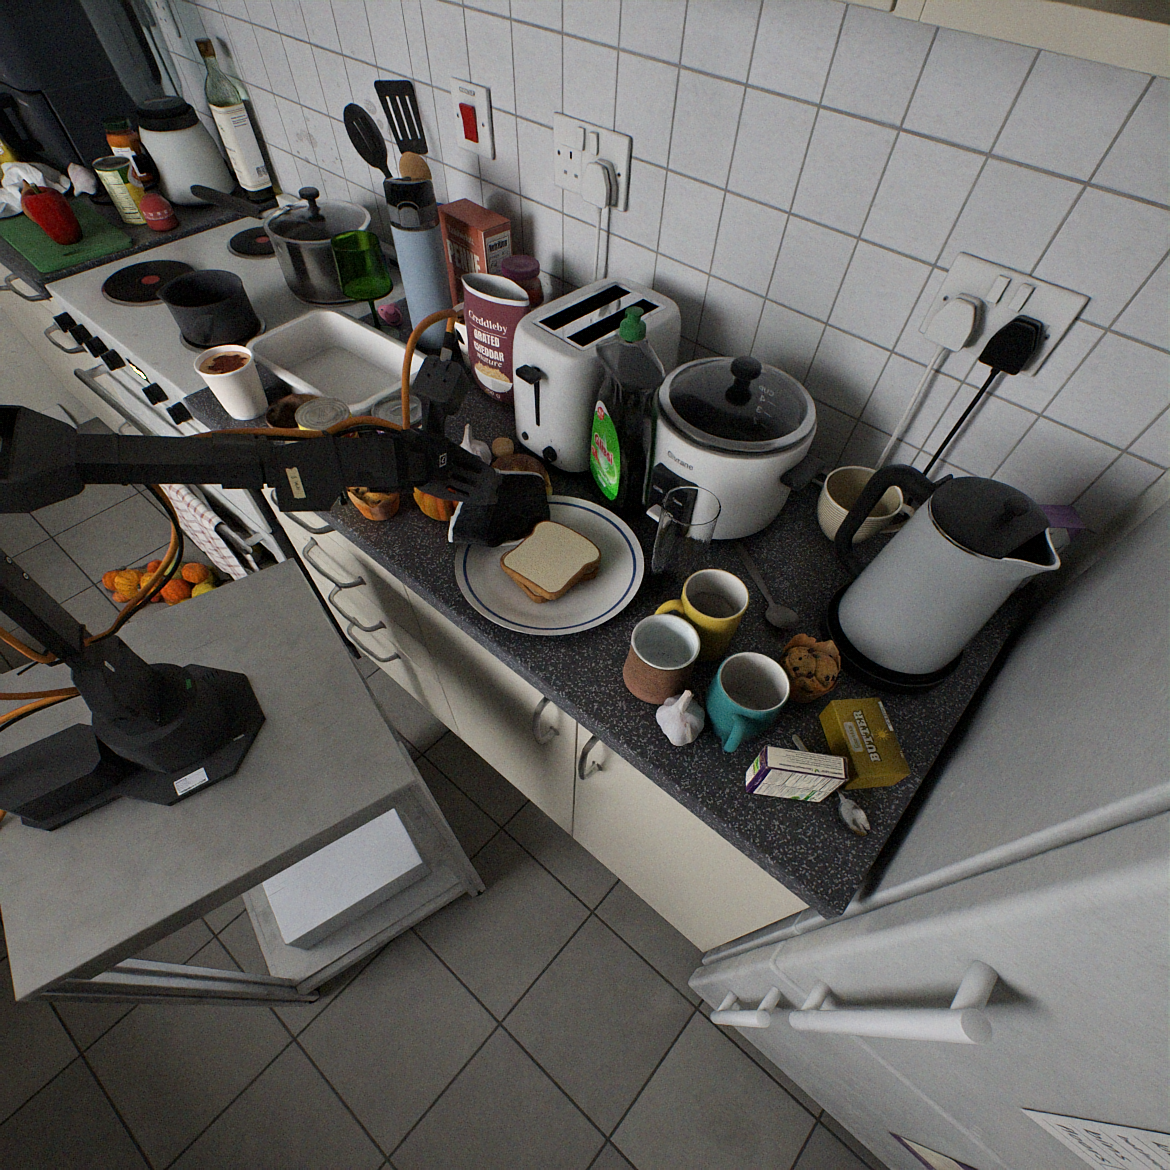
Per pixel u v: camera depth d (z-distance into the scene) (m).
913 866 0.548
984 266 0.621
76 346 1.495
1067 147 0.533
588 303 0.826
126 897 0.661
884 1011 0.482
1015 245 0.601
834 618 0.739
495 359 0.919
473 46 0.845
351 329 1.013
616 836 1.091
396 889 1.261
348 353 1.041
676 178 0.780
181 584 1.796
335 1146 1.168
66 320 1.178
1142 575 0.538
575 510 0.835
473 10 0.811
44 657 0.561
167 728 0.684
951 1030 0.391
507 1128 1.193
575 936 1.391
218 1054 1.242
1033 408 0.683
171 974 0.823
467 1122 1.196
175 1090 1.206
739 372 0.693
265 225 1.081
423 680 1.328
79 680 0.597
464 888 1.308
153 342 1.068
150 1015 1.275
